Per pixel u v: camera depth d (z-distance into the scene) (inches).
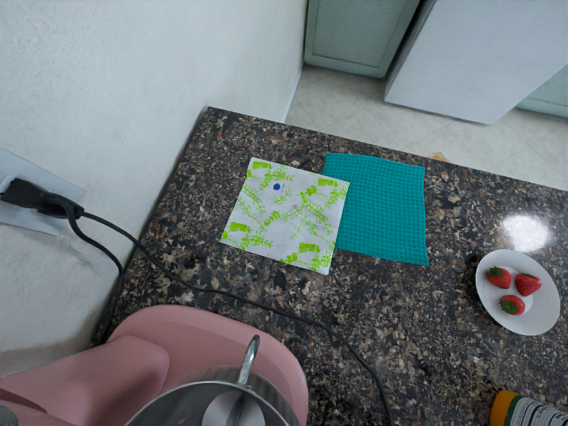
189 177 20.03
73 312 14.51
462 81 54.81
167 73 17.00
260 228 18.19
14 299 11.05
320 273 17.28
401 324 16.09
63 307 13.74
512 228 18.37
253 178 19.56
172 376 13.91
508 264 17.13
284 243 17.63
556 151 62.24
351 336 15.85
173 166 20.78
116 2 12.03
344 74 71.88
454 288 16.87
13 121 9.31
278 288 16.93
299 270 17.36
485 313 16.29
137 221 18.09
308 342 15.74
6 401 6.84
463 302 16.55
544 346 15.57
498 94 55.13
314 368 15.23
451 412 14.38
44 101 10.16
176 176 20.06
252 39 30.13
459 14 43.72
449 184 19.70
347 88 69.95
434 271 17.28
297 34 54.27
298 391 13.73
